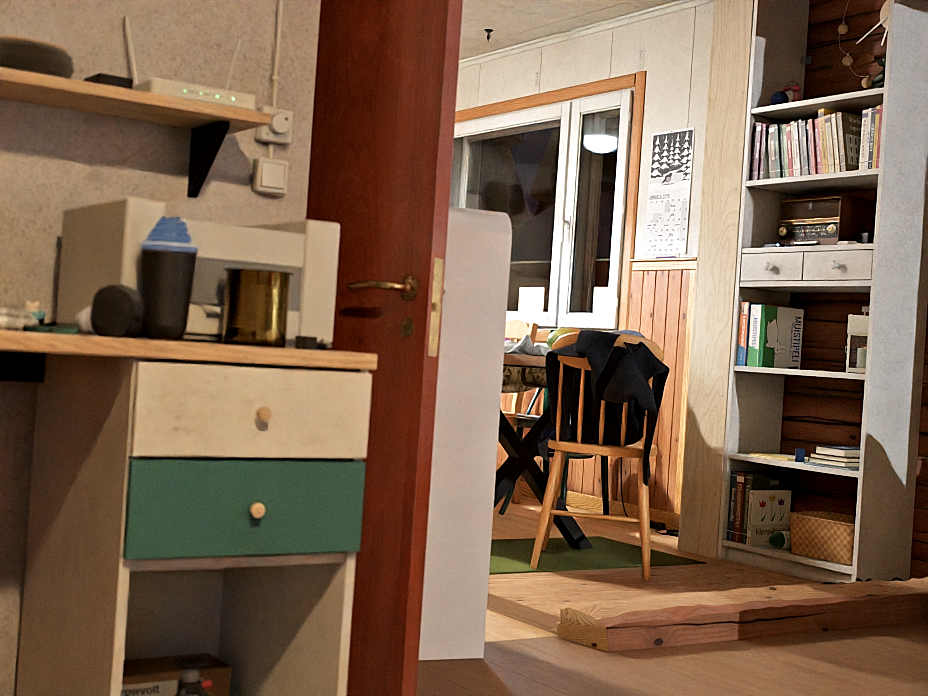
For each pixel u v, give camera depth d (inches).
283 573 88.71
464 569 123.31
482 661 123.39
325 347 81.76
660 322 237.12
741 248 198.30
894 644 144.14
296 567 87.12
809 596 150.68
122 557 73.15
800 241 195.30
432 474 121.80
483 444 123.79
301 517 78.70
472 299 122.99
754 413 201.07
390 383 100.12
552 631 138.90
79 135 91.48
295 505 78.45
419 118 99.31
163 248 75.03
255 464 76.89
